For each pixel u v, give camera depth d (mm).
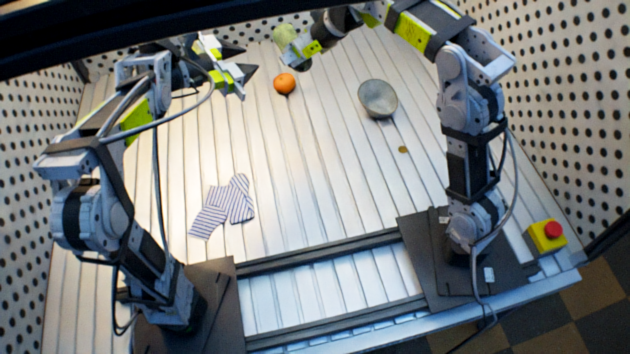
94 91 1238
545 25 799
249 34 1290
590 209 785
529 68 895
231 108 1135
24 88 890
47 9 132
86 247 429
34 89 937
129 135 432
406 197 928
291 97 1148
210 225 907
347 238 841
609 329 1342
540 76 862
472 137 547
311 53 691
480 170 630
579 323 1370
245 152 1034
